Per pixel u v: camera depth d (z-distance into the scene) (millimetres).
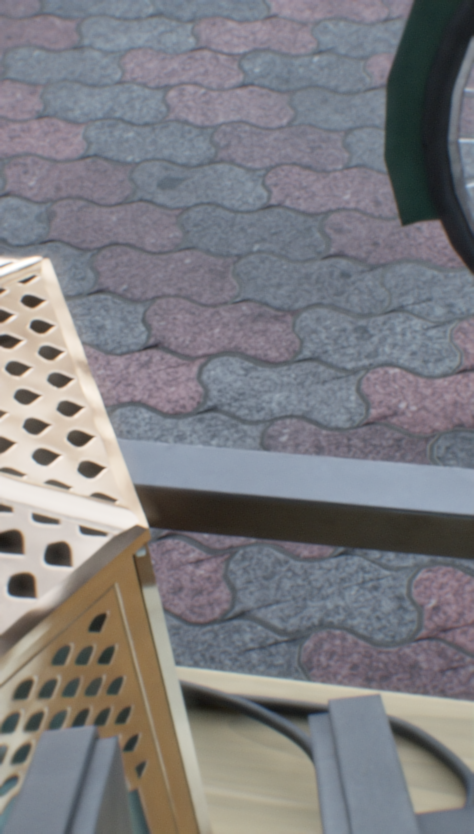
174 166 2439
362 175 2362
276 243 2264
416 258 2202
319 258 2230
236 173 2403
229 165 2422
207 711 725
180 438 1991
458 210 1872
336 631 1736
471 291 2135
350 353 2070
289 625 1750
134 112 2564
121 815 137
